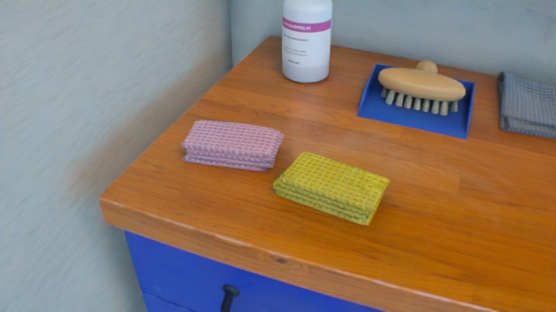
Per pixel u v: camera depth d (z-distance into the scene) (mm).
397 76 655
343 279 441
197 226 484
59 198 572
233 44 933
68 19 517
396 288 423
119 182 539
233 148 549
